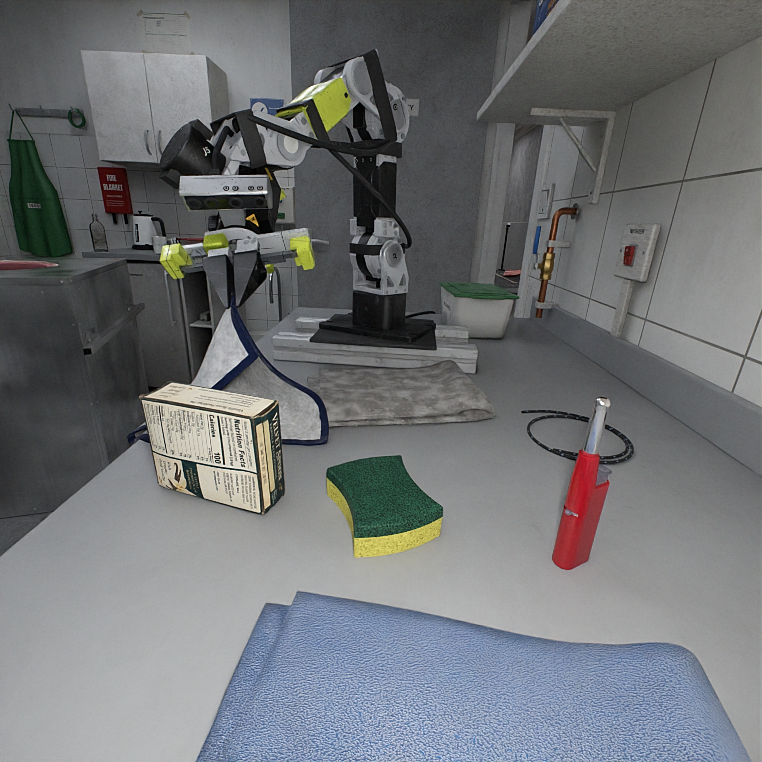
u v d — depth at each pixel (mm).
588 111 775
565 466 422
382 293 685
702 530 338
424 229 2082
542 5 768
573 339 859
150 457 404
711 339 520
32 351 1425
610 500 371
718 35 471
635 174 704
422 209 2050
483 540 316
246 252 439
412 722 179
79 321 1450
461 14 1771
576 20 452
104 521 318
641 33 474
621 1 412
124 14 2528
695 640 245
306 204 2074
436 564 292
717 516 356
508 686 194
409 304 2219
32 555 283
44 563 278
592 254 843
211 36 2556
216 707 200
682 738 170
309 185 2042
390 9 1779
